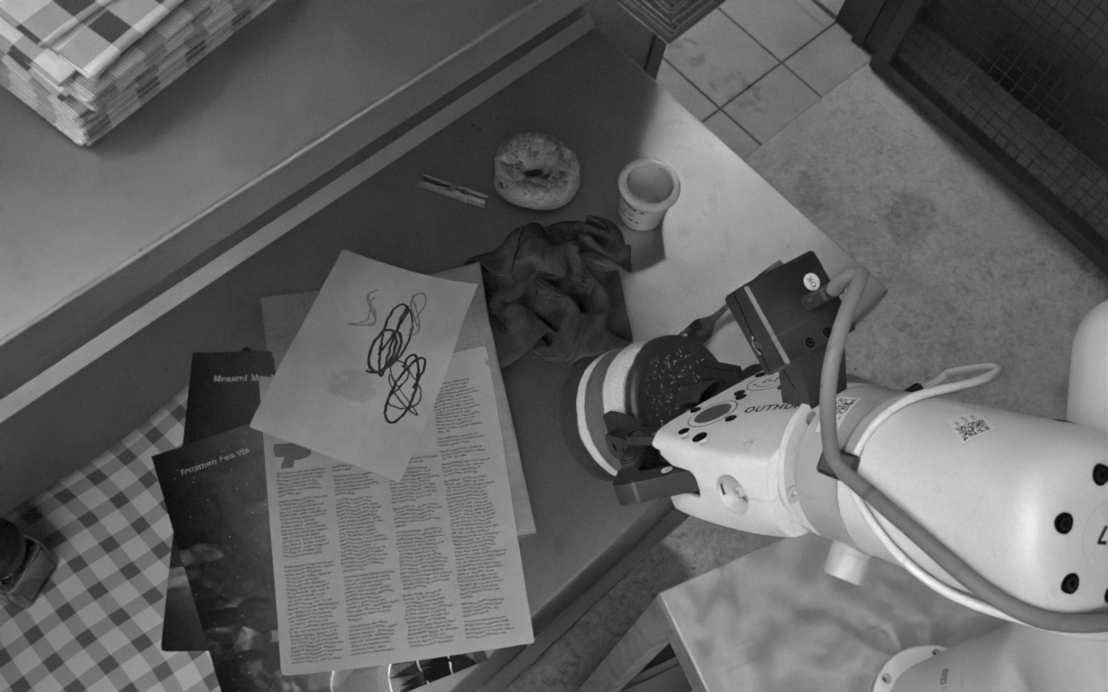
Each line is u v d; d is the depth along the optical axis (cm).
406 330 108.9
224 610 96.3
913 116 242.0
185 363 105.6
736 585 103.8
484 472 103.8
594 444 69.9
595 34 128.6
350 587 98.0
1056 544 39.8
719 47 243.5
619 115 124.1
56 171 50.9
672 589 102.9
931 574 45.6
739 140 233.5
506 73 123.7
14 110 52.0
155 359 105.4
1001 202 235.0
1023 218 233.9
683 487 57.7
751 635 102.0
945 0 245.9
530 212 117.3
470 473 103.7
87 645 93.8
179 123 52.8
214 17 52.7
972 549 41.9
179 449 101.7
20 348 48.4
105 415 102.5
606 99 124.8
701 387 66.9
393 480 102.4
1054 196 229.3
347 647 96.0
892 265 224.9
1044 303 225.5
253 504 100.3
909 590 105.7
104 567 96.7
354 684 95.0
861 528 47.8
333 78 54.9
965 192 235.0
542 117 122.7
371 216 114.8
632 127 123.6
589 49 127.6
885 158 236.2
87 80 48.9
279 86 54.4
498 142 120.6
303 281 110.7
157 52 50.8
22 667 92.5
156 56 51.0
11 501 98.2
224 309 108.4
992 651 82.5
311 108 54.0
